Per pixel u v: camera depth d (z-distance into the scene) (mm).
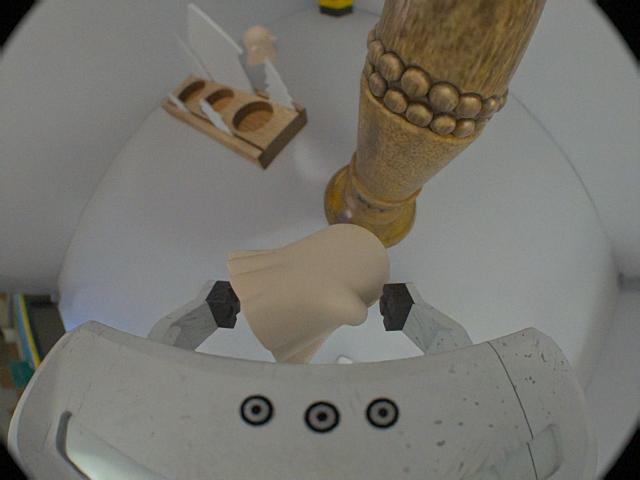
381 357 237
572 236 225
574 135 190
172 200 292
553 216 237
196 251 276
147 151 318
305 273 90
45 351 506
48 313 710
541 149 257
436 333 71
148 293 273
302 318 83
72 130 192
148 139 324
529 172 253
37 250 216
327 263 93
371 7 329
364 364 51
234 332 255
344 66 309
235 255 106
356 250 96
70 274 302
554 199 240
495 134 269
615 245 173
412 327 83
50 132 142
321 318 88
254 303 75
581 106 126
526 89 235
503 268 237
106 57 153
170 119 325
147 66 246
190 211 286
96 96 196
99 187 324
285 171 282
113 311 275
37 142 122
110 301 278
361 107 93
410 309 83
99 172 317
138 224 293
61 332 755
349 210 228
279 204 275
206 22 140
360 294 94
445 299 240
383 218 213
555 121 220
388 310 92
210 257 272
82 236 311
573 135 193
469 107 51
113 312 275
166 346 51
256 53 299
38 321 568
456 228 252
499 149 264
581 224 224
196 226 281
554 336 203
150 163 311
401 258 253
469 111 52
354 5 349
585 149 178
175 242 281
